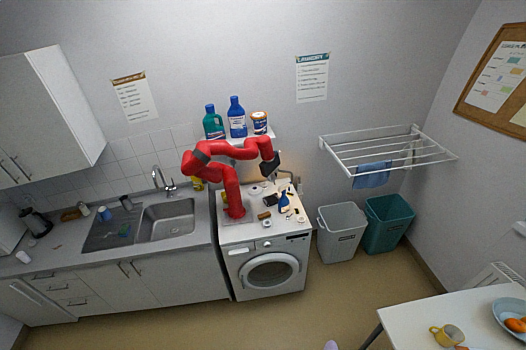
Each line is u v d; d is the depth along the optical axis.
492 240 1.388
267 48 1.323
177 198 1.862
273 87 1.488
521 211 1.224
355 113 1.649
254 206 1.759
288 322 1.961
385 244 2.164
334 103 1.589
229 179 1.483
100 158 1.688
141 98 1.446
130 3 1.109
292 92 1.519
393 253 2.239
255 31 1.256
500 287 1.178
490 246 1.406
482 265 1.476
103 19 1.139
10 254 1.712
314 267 2.287
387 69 1.446
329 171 1.991
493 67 1.224
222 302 2.181
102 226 1.764
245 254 1.666
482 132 1.334
